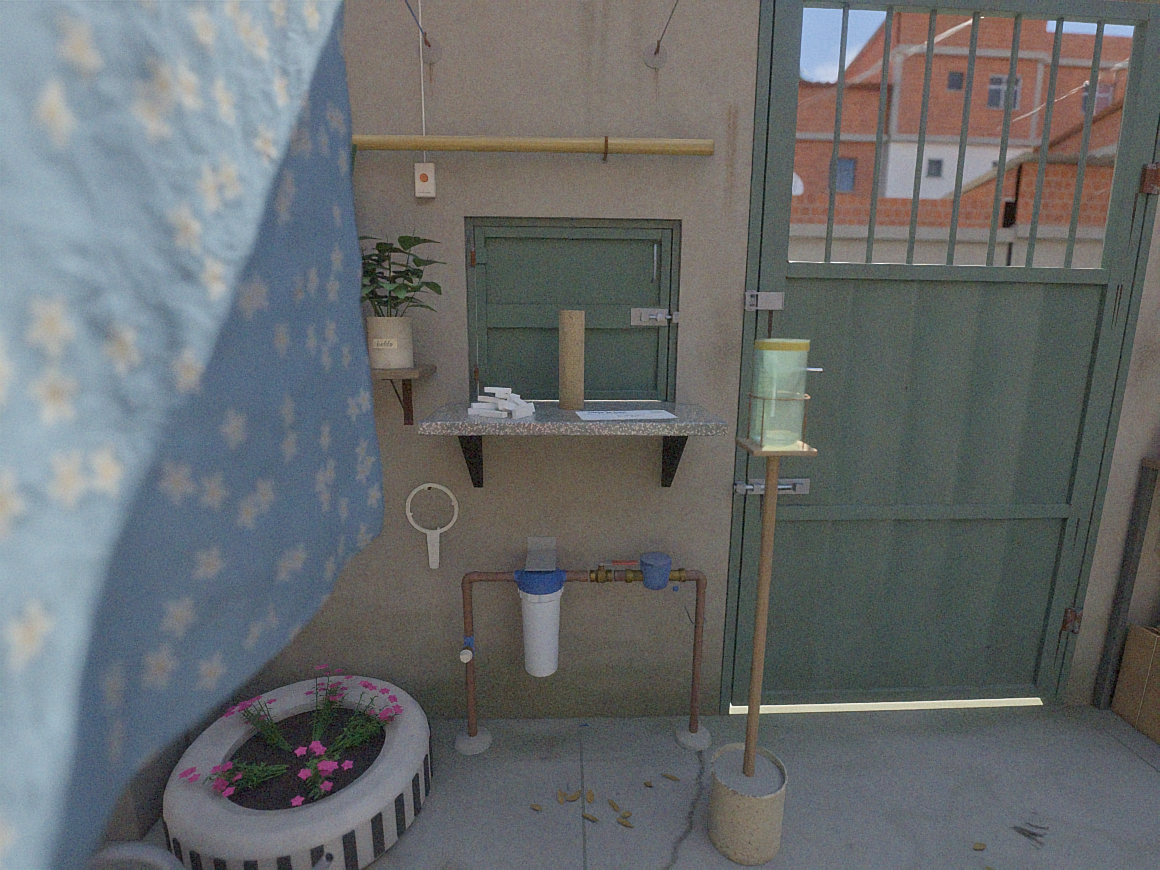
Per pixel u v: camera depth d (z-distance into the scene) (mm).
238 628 585
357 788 1238
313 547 735
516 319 1512
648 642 1682
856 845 1294
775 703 1732
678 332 1513
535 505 1590
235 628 581
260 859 1098
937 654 1738
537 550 1611
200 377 505
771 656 1719
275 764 1350
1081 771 1505
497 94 1384
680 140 1366
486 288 1507
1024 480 1638
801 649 1718
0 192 322
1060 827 1333
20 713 329
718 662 1704
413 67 1366
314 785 1254
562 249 1496
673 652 1692
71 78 372
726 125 1417
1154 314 1544
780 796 1231
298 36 679
